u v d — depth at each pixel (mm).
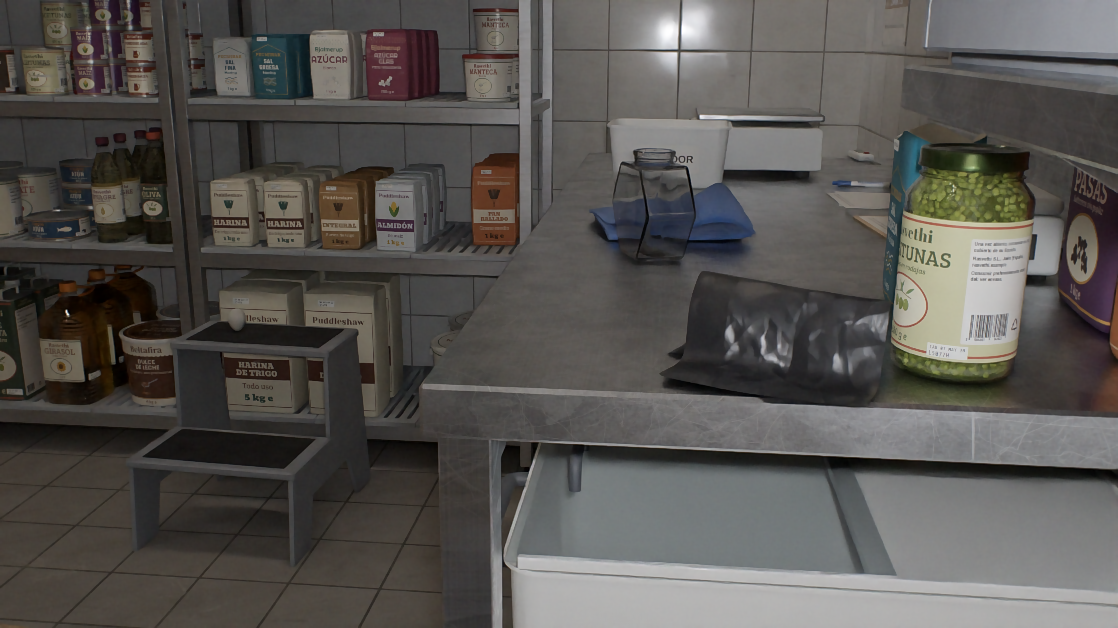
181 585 2174
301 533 2278
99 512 2504
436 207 2808
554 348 793
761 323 740
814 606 826
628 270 1061
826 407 682
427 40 2694
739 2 2822
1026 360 772
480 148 3003
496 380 718
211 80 3033
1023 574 848
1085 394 698
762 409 687
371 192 2712
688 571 825
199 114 2556
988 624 814
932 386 712
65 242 2703
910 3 2296
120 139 2741
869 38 2758
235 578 2204
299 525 2265
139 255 2672
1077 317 893
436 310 3149
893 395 694
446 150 3015
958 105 470
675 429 697
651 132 1612
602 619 850
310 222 2688
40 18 3038
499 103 2469
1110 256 823
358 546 2346
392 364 2877
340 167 2926
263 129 3040
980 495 995
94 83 2591
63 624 2028
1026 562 868
